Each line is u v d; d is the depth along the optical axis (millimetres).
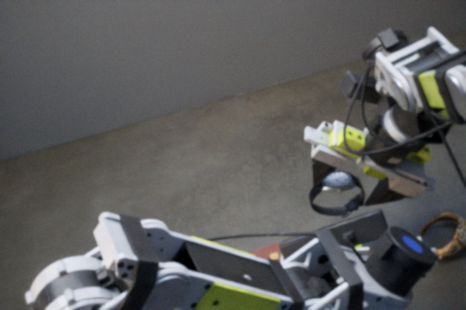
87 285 776
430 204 1291
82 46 1521
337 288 867
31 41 1508
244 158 1486
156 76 1575
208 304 807
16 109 1608
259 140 1507
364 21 1520
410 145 1089
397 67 994
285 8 1493
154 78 1578
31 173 1636
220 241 1366
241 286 822
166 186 1496
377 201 1216
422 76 903
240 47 1542
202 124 1585
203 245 849
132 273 757
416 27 1536
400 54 1040
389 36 1085
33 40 1506
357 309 887
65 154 1645
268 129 1520
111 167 1577
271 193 1407
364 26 1528
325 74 1579
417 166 1165
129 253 758
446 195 1294
